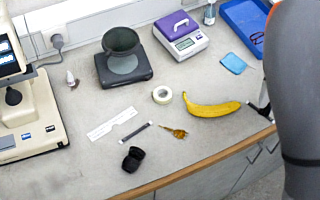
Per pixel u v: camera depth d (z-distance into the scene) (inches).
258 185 61.90
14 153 34.29
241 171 47.53
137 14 47.19
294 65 12.13
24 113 35.19
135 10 46.56
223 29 47.10
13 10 44.54
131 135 36.77
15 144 34.83
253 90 39.39
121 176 33.66
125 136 37.07
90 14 44.23
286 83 12.39
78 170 34.55
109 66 42.35
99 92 41.69
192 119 37.69
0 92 37.19
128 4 45.39
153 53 45.32
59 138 35.23
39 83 40.62
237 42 45.13
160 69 43.32
